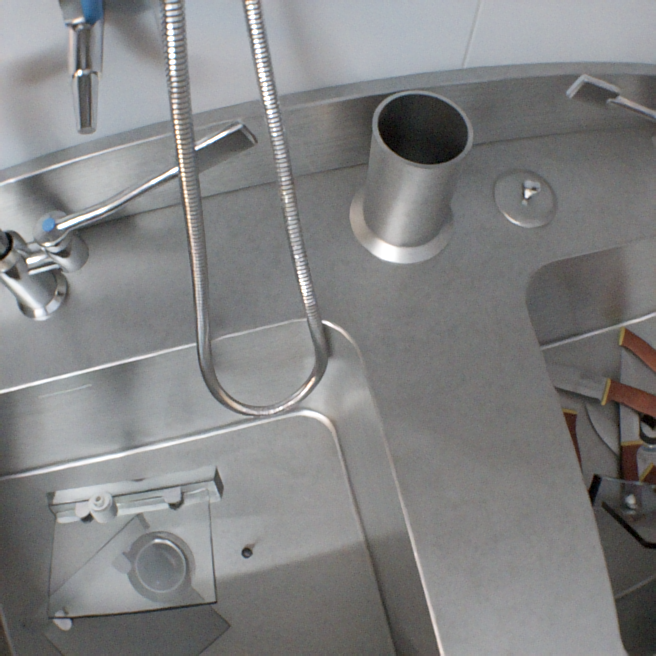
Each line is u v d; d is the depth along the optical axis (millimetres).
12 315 501
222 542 692
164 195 523
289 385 657
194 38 385
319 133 500
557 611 420
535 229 540
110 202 416
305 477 723
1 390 476
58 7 316
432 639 433
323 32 412
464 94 492
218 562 684
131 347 493
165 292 511
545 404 481
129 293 510
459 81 476
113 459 724
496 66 485
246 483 719
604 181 564
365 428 540
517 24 439
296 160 528
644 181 568
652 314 807
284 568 683
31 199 466
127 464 722
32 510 696
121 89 410
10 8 297
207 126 454
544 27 446
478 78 478
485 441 470
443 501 453
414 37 437
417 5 403
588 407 753
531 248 533
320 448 736
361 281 517
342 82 470
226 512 705
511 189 546
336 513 708
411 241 507
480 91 492
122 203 417
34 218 492
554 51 479
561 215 547
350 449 666
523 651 409
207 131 459
